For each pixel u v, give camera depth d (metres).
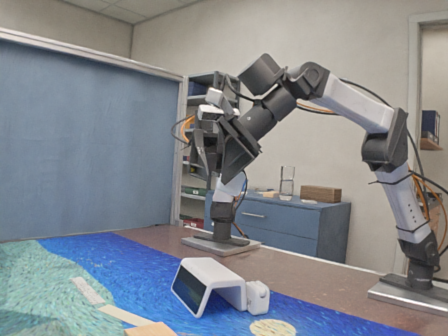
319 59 2.349
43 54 1.072
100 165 1.283
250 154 0.631
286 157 2.511
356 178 2.169
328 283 0.886
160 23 3.506
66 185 1.182
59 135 1.142
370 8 2.104
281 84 0.632
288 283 0.876
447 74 3.056
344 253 2.170
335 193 2.073
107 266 0.898
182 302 0.703
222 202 1.195
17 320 0.547
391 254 2.004
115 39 3.672
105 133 1.291
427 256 0.747
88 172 1.243
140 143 1.414
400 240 0.796
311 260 1.102
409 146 1.942
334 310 0.709
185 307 0.691
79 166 1.221
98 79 1.244
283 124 2.533
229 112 0.660
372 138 0.766
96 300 0.675
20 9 2.855
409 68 1.940
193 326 0.610
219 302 0.729
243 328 0.615
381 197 2.060
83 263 0.899
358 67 2.166
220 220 1.210
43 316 0.576
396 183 0.717
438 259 0.758
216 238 1.207
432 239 0.758
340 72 2.248
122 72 1.317
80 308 0.631
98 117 1.260
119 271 0.869
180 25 3.298
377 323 0.644
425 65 3.193
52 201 1.133
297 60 2.463
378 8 2.069
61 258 0.917
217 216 1.188
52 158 1.126
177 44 3.316
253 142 0.633
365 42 2.132
